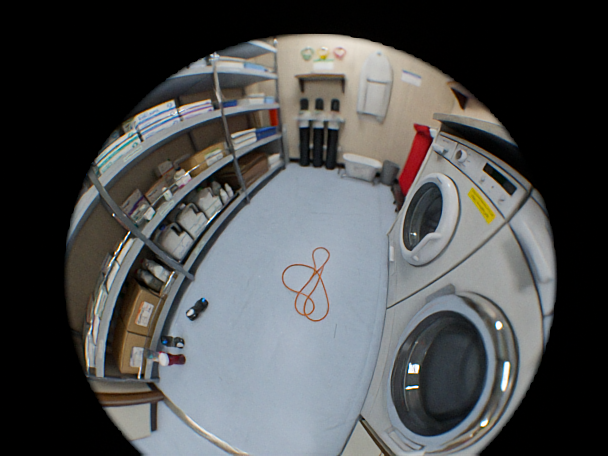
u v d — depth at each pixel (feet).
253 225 3.405
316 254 2.984
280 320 2.378
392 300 2.251
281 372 1.979
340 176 4.729
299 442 1.342
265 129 2.846
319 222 3.424
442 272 1.125
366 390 1.807
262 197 4.004
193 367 1.852
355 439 1.085
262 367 2.002
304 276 2.755
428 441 0.290
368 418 1.287
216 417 1.432
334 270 2.817
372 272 2.803
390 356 1.655
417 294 1.536
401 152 3.529
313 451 1.234
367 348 2.149
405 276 1.987
